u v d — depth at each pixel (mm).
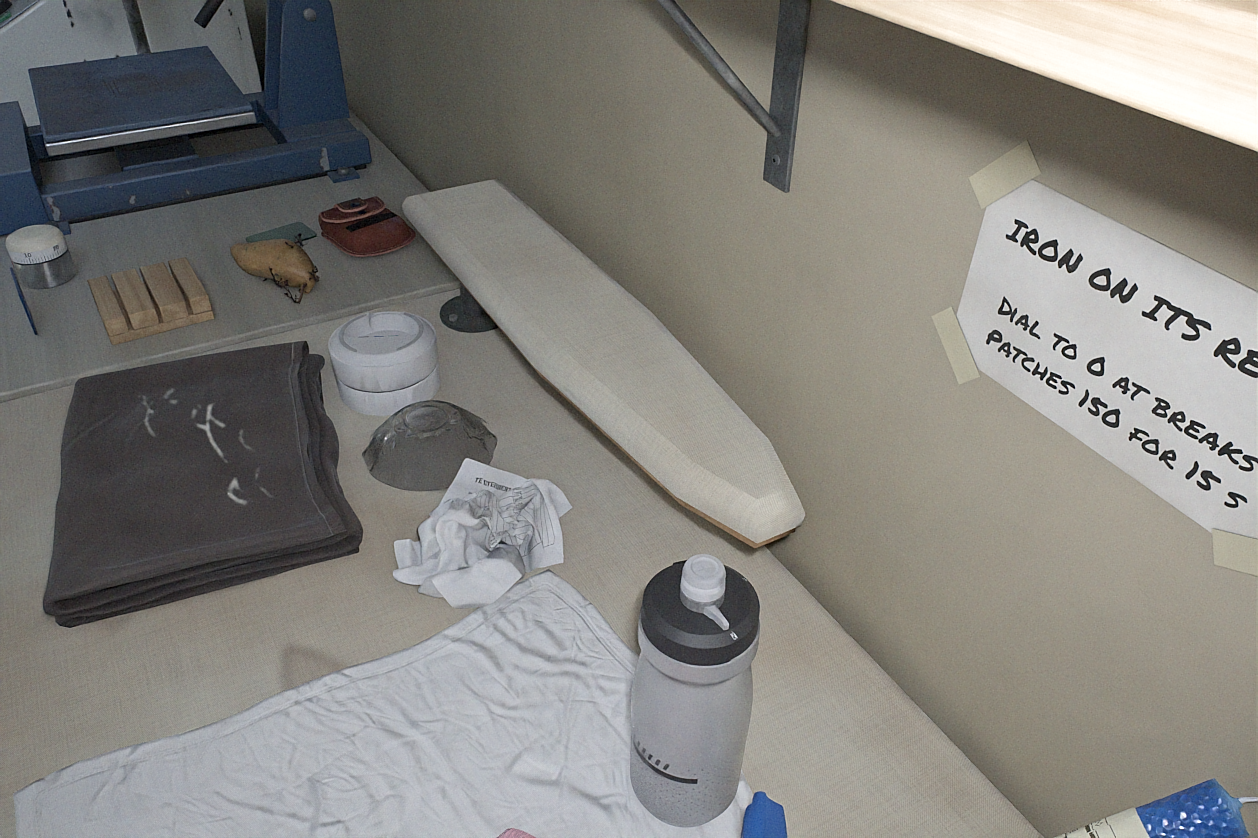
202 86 1397
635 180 888
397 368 946
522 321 848
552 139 1021
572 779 651
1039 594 591
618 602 779
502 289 888
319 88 1476
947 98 544
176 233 1298
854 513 737
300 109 1478
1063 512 556
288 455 876
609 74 874
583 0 877
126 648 737
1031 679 619
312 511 818
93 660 727
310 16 1410
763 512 655
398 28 1367
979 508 616
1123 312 483
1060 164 492
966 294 571
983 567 628
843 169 636
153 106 1329
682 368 786
